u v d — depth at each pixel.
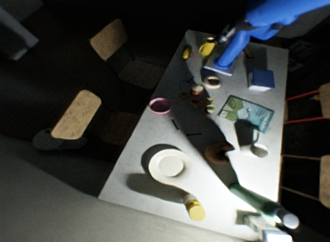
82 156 1.213
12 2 1.734
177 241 0.401
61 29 1.867
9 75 1.549
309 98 1.551
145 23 1.956
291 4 0.140
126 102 1.484
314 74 1.759
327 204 0.580
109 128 0.916
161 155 0.575
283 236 0.404
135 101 1.494
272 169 0.589
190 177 0.562
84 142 1.239
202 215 0.419
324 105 0.786
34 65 1.617
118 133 0.906
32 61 1.639
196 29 1.914
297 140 1.405
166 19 1.768
